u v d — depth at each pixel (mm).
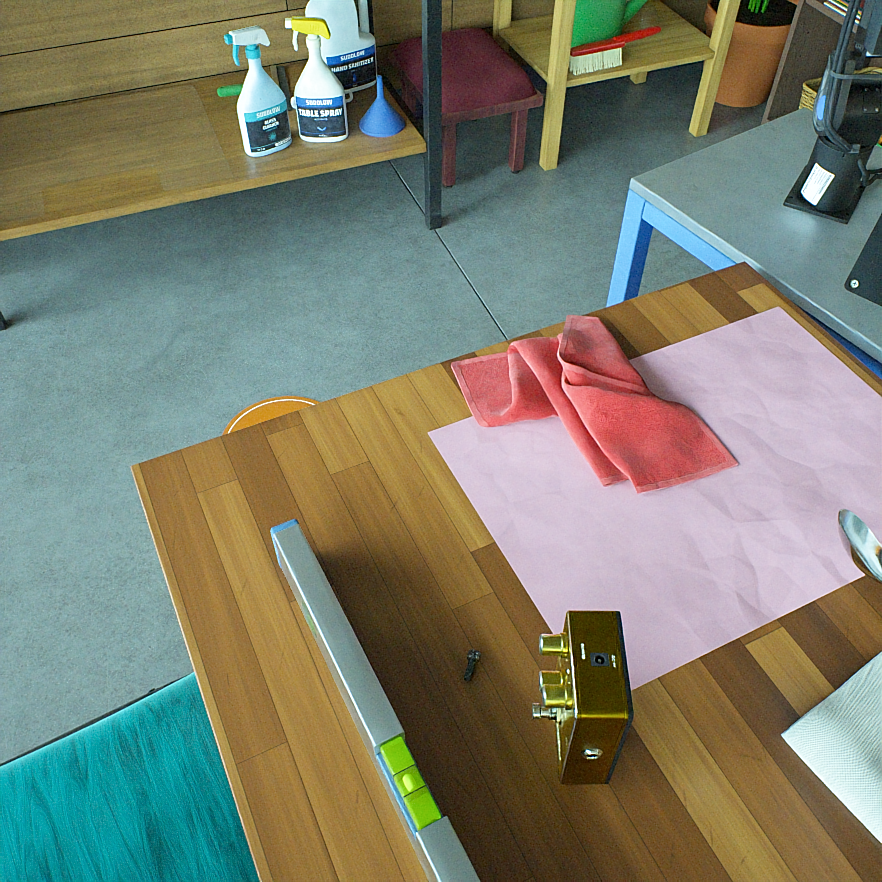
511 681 634
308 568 637
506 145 2542
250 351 1952
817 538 718
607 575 694
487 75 2217
